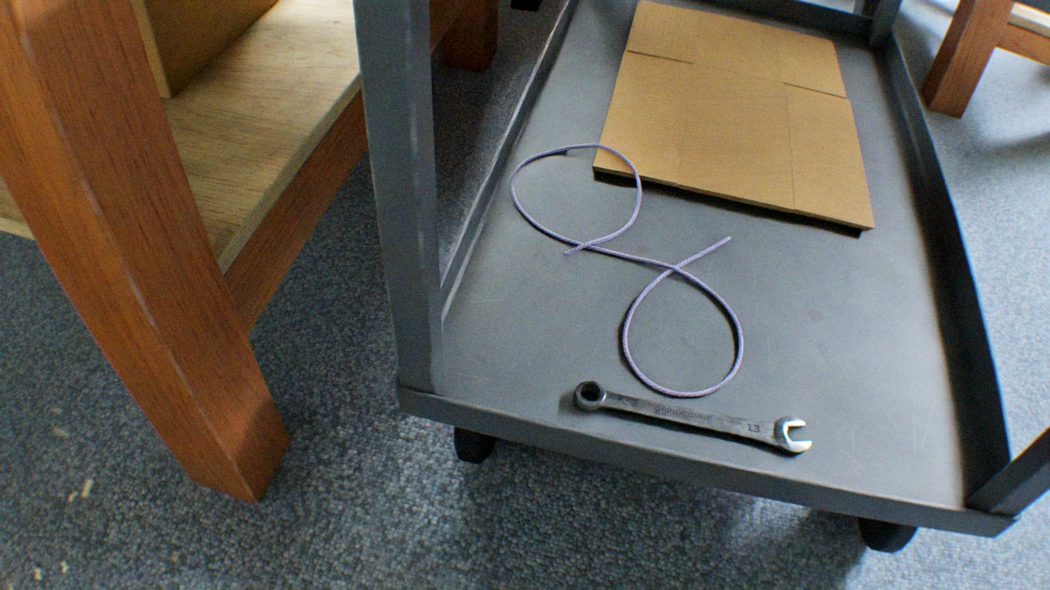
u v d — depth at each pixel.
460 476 0.592
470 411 0.453
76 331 0.674
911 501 0.407
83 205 0.305
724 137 0.692
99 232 0.318
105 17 0.279
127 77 0.305
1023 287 0.771
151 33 0.535
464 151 0.893
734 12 0.918
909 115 0.761
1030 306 0.749
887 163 0.700
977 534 0.417
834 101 0.756
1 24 0.231
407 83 0.282
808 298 0.564
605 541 0.556
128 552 0.522
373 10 0.259
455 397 0.489
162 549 0.528
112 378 0.638
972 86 0.977
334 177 0.620
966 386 0.505
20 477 0.556
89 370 0.642
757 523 0.568
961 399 0.497
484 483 0.588
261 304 0.534
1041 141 1.009
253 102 0.582
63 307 0.694
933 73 1.025
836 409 0.490
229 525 0.548
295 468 0.588
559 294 0.557
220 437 0.475
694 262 0.586
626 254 0.585
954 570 0.531
